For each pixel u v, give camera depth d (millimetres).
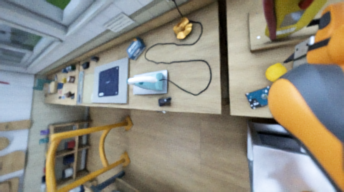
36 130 2396
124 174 2197
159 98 761
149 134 1938
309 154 123
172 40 739
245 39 518
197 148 1479
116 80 1006
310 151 121
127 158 2146
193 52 653
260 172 500
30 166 2311
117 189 1989
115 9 683
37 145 2399
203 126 1459
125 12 706
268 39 459
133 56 886
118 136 2395
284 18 333
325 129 105
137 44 848
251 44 489
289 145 857
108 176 2479
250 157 1059
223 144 1320
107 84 1082
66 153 2576
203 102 600
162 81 720
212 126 1400
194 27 661
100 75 1168
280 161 469
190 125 1555
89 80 1341
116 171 2343
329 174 104
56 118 2660
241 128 1238
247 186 1172
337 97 108
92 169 2864
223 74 1170
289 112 139
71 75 1687
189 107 641
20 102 2237
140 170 1987
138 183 1989
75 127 2791
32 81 2376
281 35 423
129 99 928
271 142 913
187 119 1585
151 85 681
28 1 718
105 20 778
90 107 3174
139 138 2059
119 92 975
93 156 2886
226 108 1332
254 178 509
